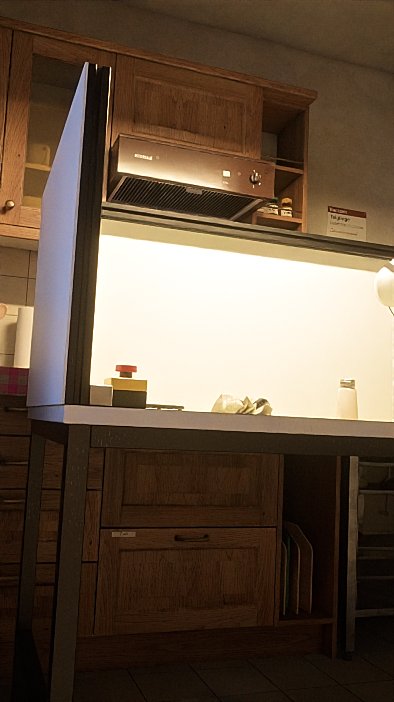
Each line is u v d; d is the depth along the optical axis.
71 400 1.084
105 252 1.909
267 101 2.682
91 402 1.097
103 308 1.893
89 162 1.130
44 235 1.679
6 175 2.243
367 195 3.137
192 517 2.094
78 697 1.821
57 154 1.514
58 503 1.960
